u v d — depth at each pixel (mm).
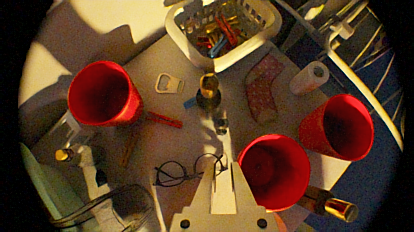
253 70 358
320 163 327
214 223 97
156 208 300
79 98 262
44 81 248
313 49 1402
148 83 352
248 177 310
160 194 306
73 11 205
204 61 273
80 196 297
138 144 324
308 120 293
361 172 1184
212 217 102
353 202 1133
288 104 352
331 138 330
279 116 346
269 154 320
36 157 308
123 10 266
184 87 352
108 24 266
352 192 1149
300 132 324
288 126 342
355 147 264
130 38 326
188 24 337
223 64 274
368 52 603
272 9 303
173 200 304
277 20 297
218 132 320
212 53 322
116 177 309
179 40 280
